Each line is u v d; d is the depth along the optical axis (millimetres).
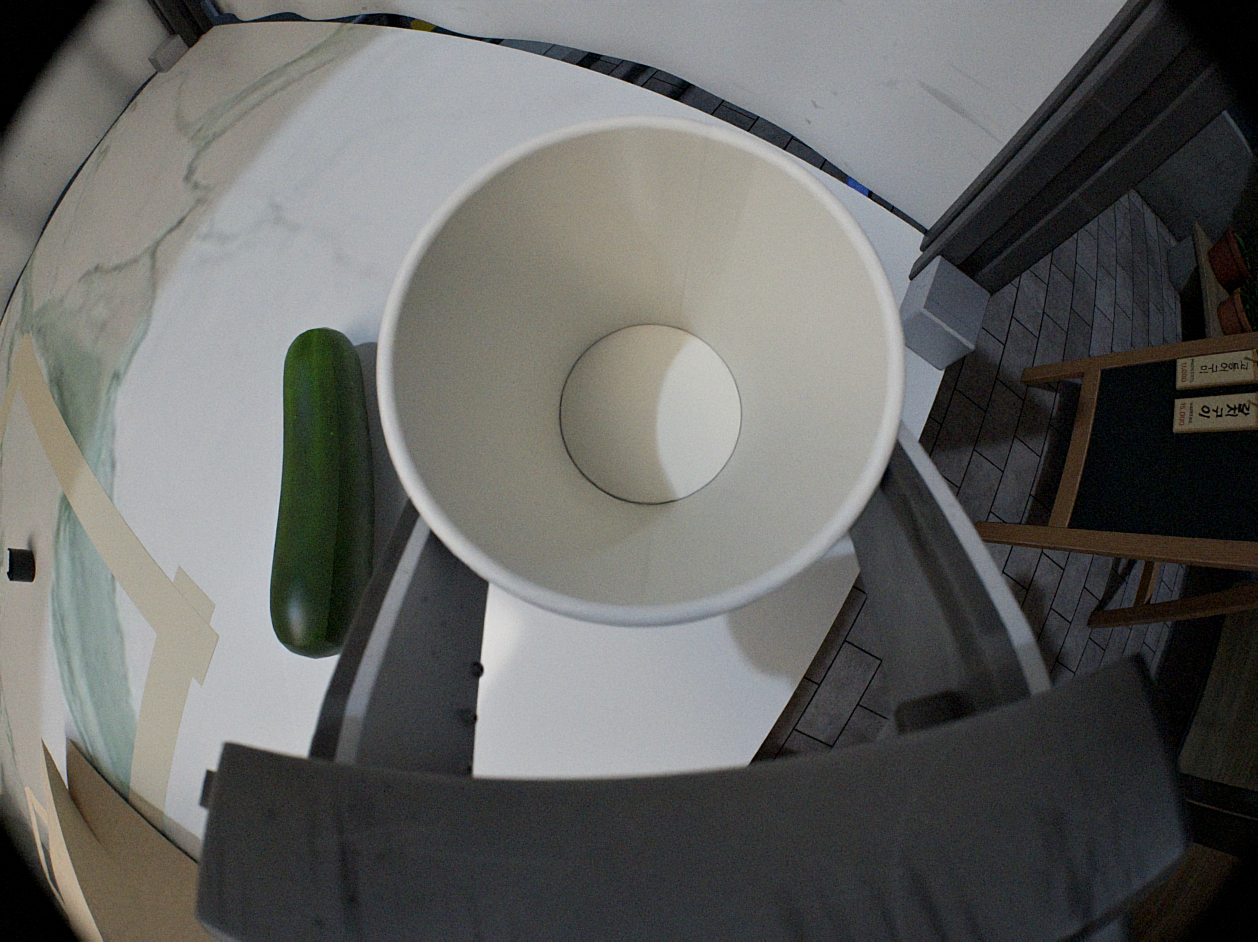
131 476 241
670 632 243
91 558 232
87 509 235
